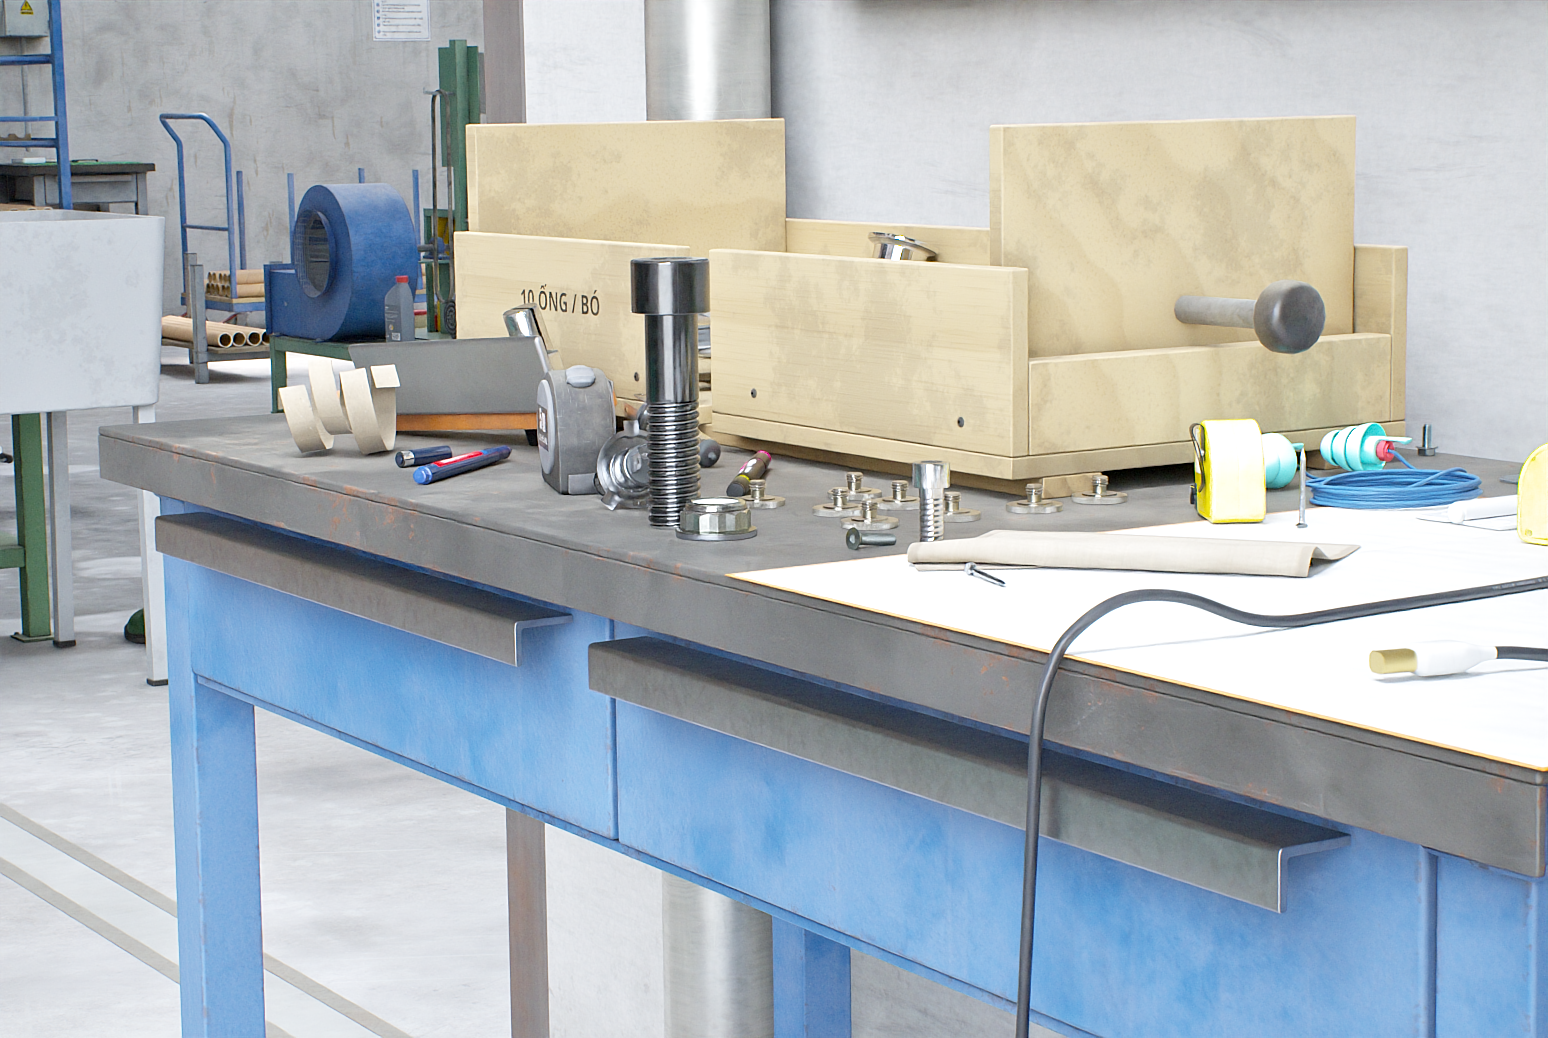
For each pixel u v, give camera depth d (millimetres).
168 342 11851
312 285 9693
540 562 1536
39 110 13534
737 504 1495
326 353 9602
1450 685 1102
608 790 1555
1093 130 1646
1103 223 1656
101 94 13674
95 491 8379
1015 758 1217
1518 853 981
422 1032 3485
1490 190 1791
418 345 1914
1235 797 1139
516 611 1584
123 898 4097
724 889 1476
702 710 1400
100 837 4438
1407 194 1847
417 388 1934
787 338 1782
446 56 9150
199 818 2055
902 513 1576
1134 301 1674
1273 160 1715
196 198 13962
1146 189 1670
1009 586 1334
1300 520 1496
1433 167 1827
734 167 2238
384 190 9595
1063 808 1173
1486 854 993
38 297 5369
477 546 1595
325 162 14277
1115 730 1151
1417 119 1835
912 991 2379
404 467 1807
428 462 1815
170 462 1956
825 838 1383
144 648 5962
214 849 2063
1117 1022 1212
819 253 2234
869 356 1711
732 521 1491
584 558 1496
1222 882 1097
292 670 1889
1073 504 1600
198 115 13092
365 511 1710
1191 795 1150
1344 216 1748
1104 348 1667
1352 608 1239
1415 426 1858
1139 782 1173
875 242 2096
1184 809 1128
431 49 14501
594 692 1558
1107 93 2079
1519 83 1765
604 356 1970
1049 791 1180
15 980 3728
